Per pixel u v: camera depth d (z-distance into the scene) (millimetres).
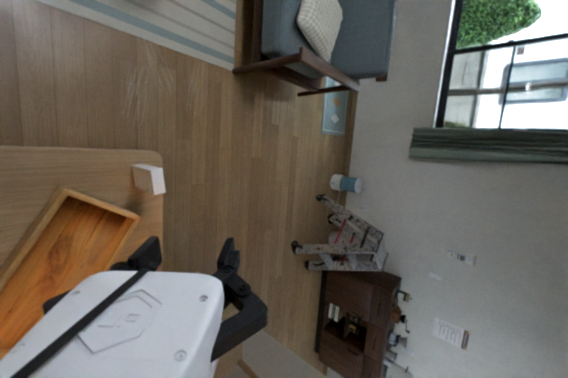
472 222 2390
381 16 1553
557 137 1903
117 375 107
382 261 2358
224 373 1301
